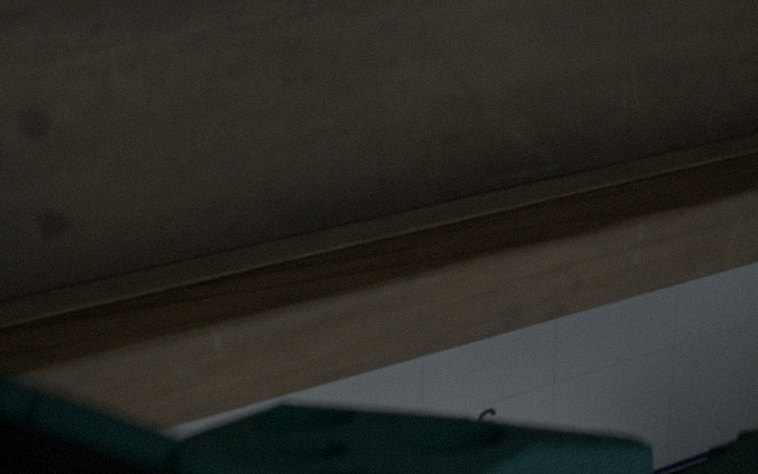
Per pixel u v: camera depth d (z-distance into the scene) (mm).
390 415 83
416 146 335
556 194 347
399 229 327
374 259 311
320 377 297
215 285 299
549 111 353
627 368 375
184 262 310
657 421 386
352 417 85
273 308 288
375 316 300
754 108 389
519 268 316
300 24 310
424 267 306
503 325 319
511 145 350
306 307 291
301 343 292
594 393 371
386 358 304
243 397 288
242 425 83
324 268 306
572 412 369
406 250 315
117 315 285
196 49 299
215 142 308
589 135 362
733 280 386
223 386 285
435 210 338
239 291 296
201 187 309
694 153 375
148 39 293
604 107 362
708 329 386
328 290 296
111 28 289
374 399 334
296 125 317
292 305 290
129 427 52
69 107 289
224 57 303
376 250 316
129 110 296
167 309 288
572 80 354
